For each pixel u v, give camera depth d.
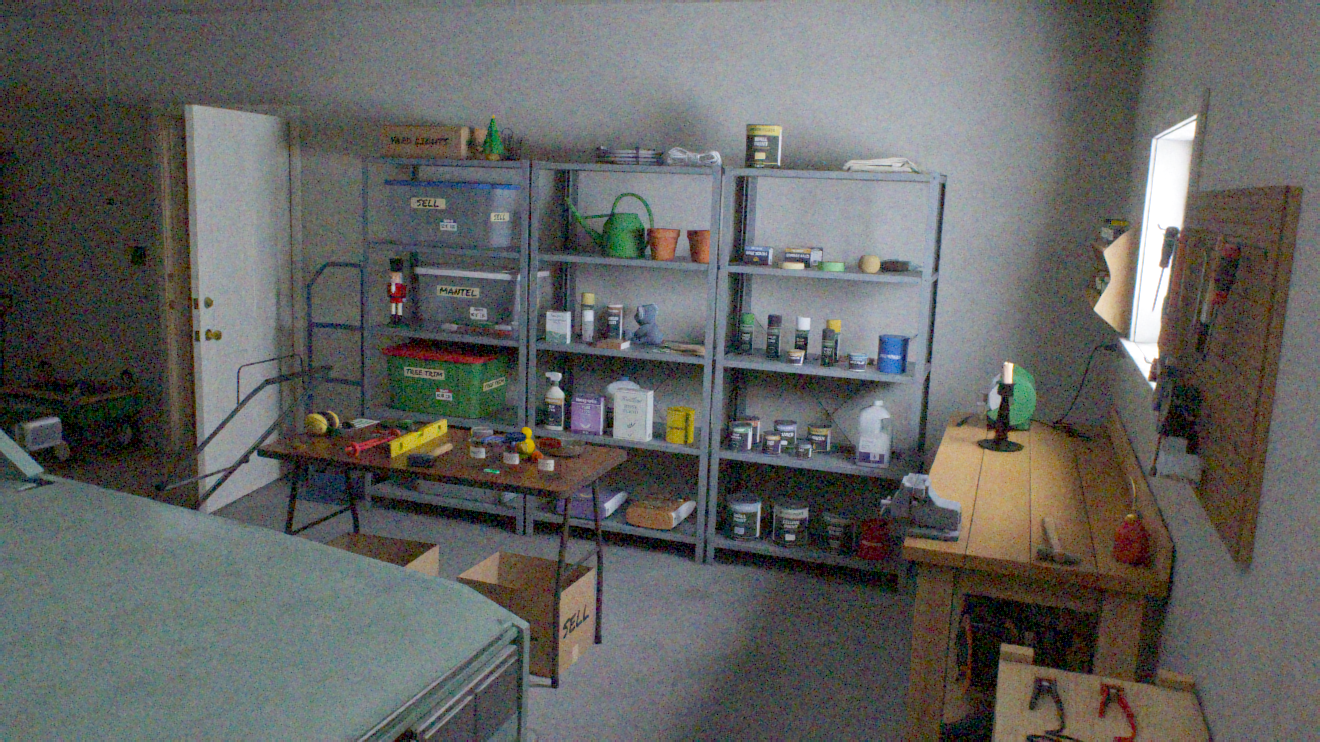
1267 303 1.667
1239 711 1.704
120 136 6.244
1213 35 2.618
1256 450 1.692
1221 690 1.847
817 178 4.724
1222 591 1.914
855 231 4.911
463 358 5.183
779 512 4.787
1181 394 2.169
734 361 4.704
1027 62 4.565
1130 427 3.587
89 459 6.250
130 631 1.942
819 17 4.824
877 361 4.593
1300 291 1.577
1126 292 3.793
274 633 2.019
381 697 1.895
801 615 4.344
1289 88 1.768
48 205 6.505
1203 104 2.597
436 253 5.658
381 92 5.626
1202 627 2.062
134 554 2.285
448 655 2.104
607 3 5.116
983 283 4.757
